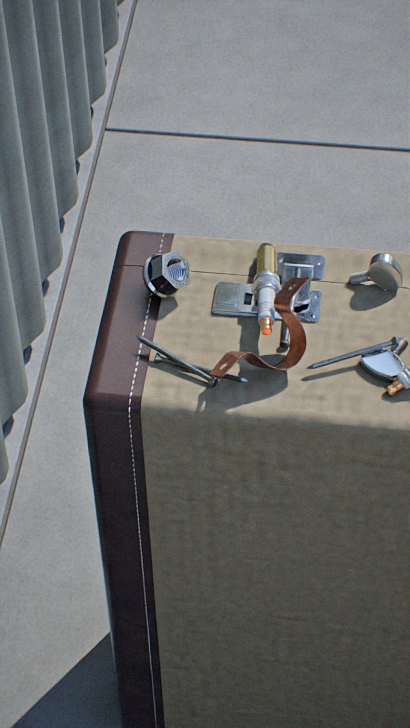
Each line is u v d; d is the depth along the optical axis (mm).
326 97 1521
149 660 985
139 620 950
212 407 795
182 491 846
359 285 848
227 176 1451
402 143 1476
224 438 806
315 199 1429
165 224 1411
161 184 1445
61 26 1325
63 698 1104
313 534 861
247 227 1407
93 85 1476
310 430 793
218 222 1412
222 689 1002
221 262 860
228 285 844
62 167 1355
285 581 899
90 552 1183
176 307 839
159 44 1579
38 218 1288
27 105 1203
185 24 1599
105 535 886
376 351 810
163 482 842
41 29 1239
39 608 1152
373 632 929
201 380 806
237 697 1008
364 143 1477
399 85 1531
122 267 859
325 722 1018
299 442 801
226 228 1406
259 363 795
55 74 1283
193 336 826
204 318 834
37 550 1185
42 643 1133
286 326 822
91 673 1116
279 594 910
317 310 835
